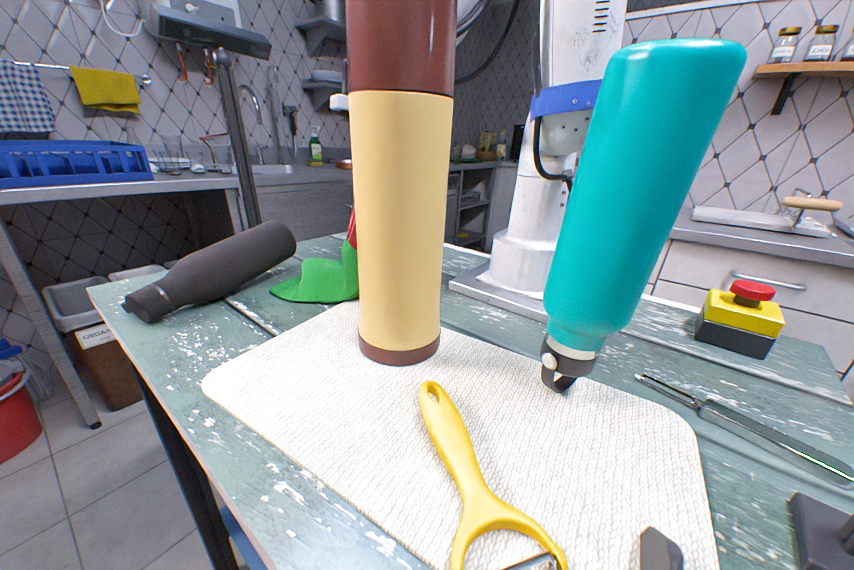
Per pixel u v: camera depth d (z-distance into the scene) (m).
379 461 0.256
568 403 0.321
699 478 0.256
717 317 0.421
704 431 0.303
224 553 0.826
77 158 1.132
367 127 0.269
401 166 0.275
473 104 3.613
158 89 1.596
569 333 0.286
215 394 0.315
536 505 0.231
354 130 0.283
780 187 1.081
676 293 0.987
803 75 0.947
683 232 0.915
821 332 0.826
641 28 1.173
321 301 0.494
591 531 0.217
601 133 0.219
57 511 1.022
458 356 0.382
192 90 1.695
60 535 0.963
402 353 0.353
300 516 0.223
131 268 1.709
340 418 0.293
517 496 0.236
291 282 0.554
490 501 0.217
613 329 0.265
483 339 0.424
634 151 0.206
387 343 0.350
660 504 0.236
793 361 0.408
